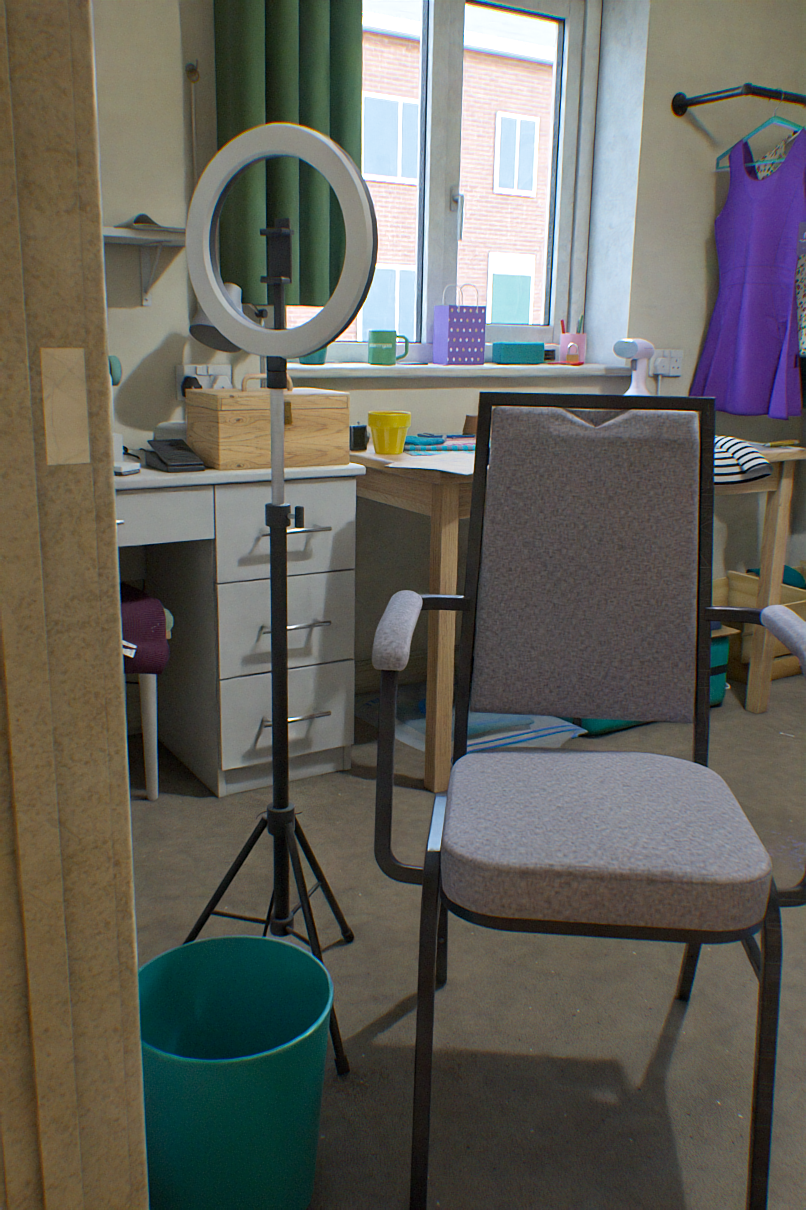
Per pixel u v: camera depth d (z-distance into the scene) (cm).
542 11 323.6
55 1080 84.6
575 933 115.8
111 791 83.4
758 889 113.8
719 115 339.9
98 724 81.3
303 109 255.8
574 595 152.7
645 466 150.7
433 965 123.7
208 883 205.3
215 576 229.3
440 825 137.0
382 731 129.0
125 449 263.5
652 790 134.1
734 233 329.3
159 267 258.1
